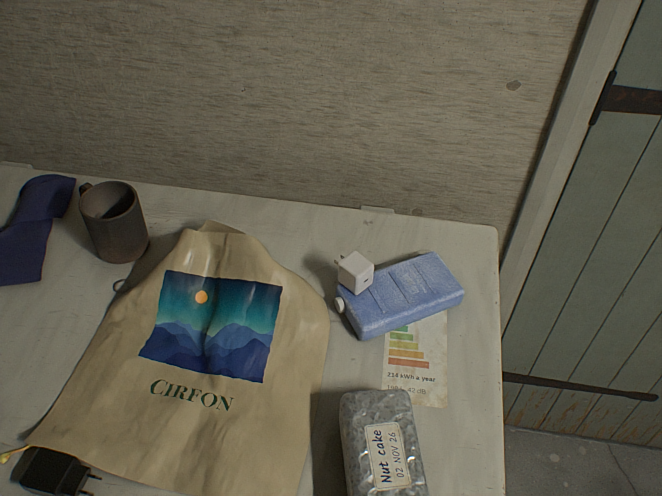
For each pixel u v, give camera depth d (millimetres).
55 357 846
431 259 924
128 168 1198
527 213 1109
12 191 1046
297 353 838
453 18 879
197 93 1041
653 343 1356
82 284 925
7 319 884
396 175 1113
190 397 802
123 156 1176
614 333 1351
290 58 966
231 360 818
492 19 872
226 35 952
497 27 880
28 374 829
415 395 819
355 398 746
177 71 1014
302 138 1081
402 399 746
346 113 1028
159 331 871
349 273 856
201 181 1194
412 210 1171
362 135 1057
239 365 816
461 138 1031
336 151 1092
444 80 955
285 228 1005
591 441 1703
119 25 968
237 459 744
